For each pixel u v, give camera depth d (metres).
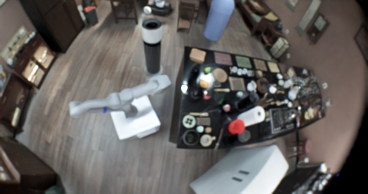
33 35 1.456
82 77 1.946
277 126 0.683
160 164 1.193
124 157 1.230
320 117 0.522
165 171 1.130
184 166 1.168
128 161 1.199
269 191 0.275
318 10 0.763
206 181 0.847
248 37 2.732
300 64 1.434
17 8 1.063
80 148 1.215
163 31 2.702
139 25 2.834
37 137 1.118
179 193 0.909
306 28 1.216
